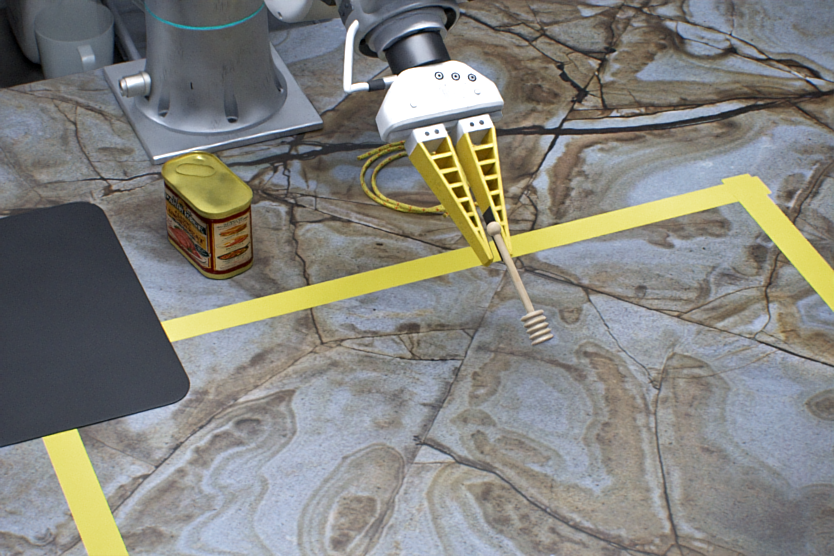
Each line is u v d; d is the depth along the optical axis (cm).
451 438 202.8
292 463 200.2
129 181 232.7
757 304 217.8
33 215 227.9
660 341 213.4
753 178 233.8
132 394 206.9
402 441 202.5
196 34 231.7
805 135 239.9
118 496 196.8
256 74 237.4
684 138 239.3
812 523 194.7
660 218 228.3
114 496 196.8
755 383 208.9
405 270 221.5
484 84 198.9
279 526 194.0
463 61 250.6
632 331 214.6
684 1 260.6
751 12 258.8
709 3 260.3
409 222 227.6
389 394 207.4
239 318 215.7
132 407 205.5
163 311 216.5
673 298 218.4
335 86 246.6
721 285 220.0
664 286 219.9
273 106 240.1
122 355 211.2
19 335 213.3
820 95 245.7
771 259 223.3
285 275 220.9
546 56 251.4
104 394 206.9
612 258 223.2
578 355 211.8
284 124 239.0
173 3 230.1
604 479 198.8
